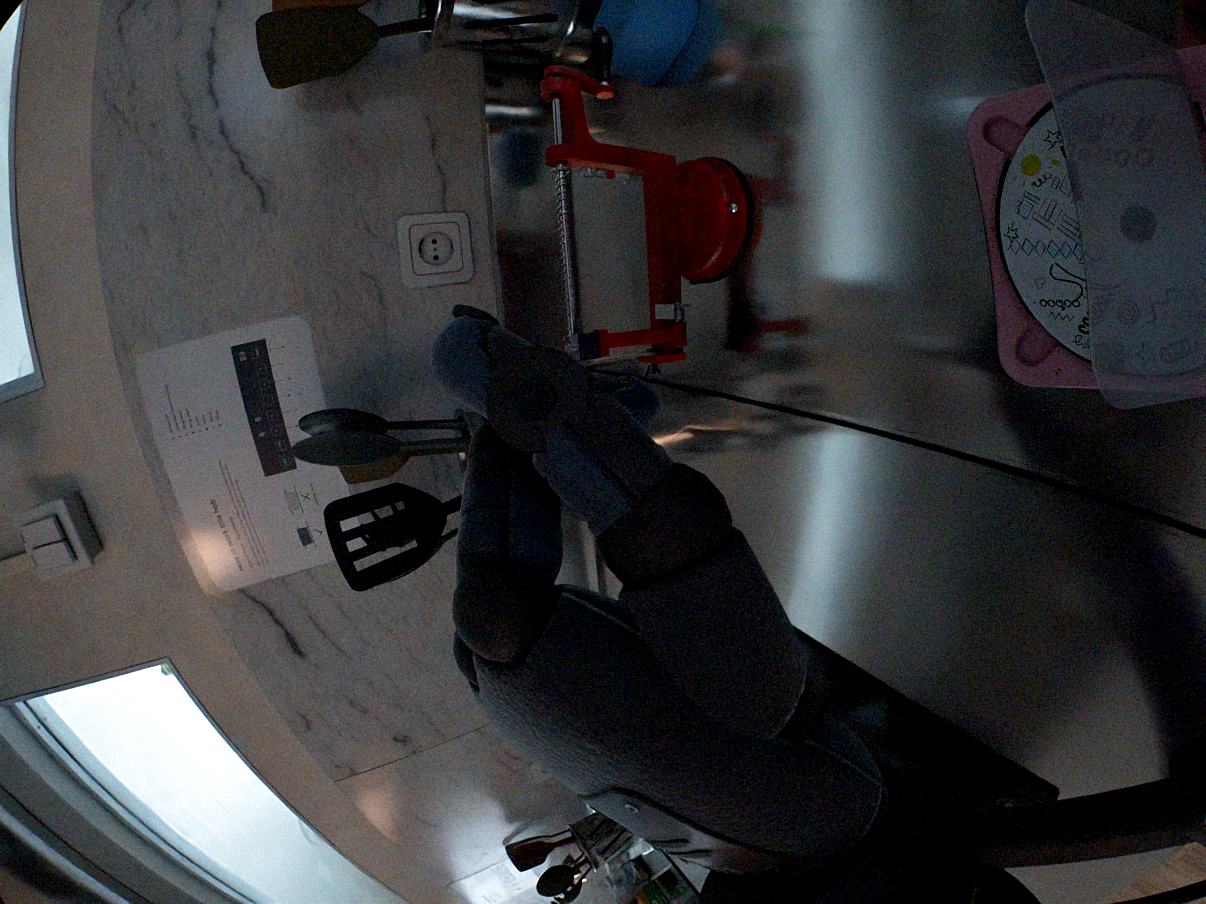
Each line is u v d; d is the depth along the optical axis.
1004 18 0.093
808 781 0.054
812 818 0.052
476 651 0.061
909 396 0.211
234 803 1.229
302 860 1.481
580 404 0.064
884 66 0.152
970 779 0.194
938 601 0.216
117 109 0.184
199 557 0.360
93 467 0.274
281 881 1.200
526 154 0.424
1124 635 0.119
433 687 0.579
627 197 0.376
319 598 0.455
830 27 0.164
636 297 0.410
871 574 0.258
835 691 0.297
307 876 1.426
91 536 0.274
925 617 0.226
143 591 0.329
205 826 0.960
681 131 0.292
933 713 0.224
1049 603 0.155
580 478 0.064
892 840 0.051
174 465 0.326
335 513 0.298
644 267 0.386
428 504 0.353
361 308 0.404
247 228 0.311
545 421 0.065
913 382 0.207
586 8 0.275
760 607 0.061
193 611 0.370
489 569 0.063
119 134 0.196
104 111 0.175
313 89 0.295
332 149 0.331
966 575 0.198
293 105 0.291
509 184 0.427
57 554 0.233
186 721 1.190
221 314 0.322
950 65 0.125
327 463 0.296
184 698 1.247
